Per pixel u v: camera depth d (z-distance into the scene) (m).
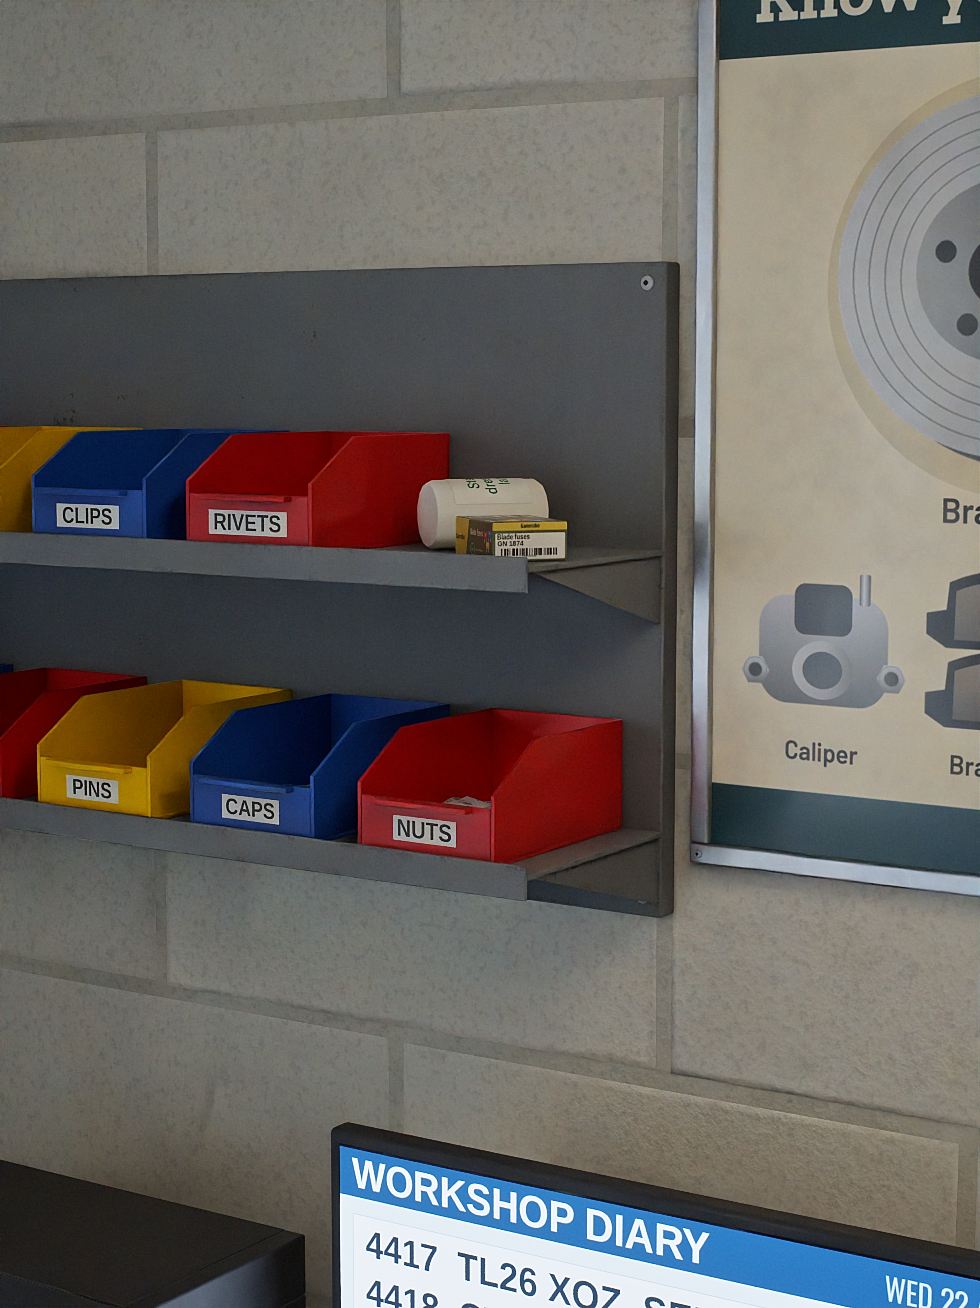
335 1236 1.606
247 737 1.680
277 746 1.709
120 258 1.867
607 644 1.638
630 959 1.676
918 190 1.503
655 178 1.609
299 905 1.830
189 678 1.841
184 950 1.896
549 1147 1.727
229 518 1.594
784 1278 1.423
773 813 1.599
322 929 1.820
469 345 1.676
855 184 1.525
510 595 1.677
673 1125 1.670
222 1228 1.665
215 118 1.806
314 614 1.771
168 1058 1.917
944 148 1.491
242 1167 1.886
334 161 1.749
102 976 1.949
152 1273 1.580
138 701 1.793
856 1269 1.397
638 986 1.674
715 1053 1.646
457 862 1.511
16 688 1.883
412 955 1.777
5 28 1.909
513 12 1.656
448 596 1.705
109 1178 1.964
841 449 1.548
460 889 1.512
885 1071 1.578
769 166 1.556
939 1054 1.556
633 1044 1.680
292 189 1.772
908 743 1.542
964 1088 1.549
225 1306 1.584
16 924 1.994
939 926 1.548
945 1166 1.562
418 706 1.718
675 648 1.630
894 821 1.552
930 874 1.536
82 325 1.867
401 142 1.716
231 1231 1.659
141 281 1.831
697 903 1.643
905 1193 1.579
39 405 1.899
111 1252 1.618
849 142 1.525
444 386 1.691
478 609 1.692
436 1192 1.556
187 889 1.889
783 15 1.541
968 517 1.505
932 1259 1.371
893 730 1.546
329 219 1.756
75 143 1.881
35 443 1.738
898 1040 1.571
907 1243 1.386
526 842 1.536
